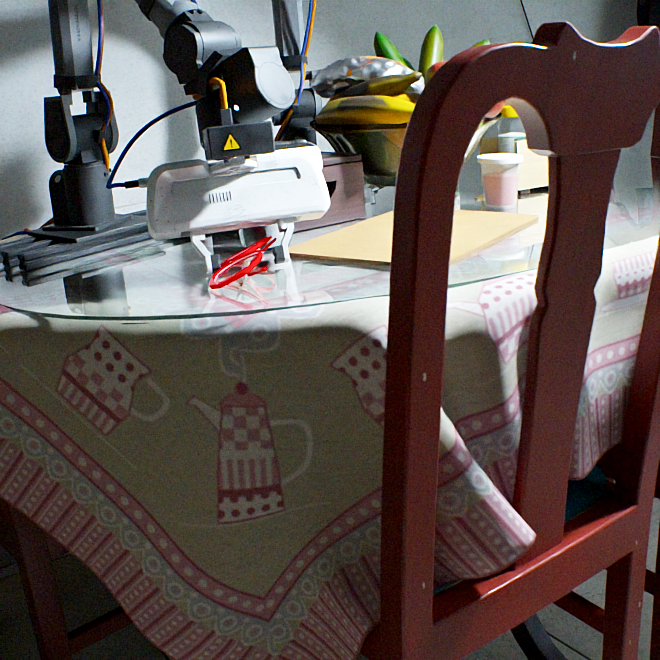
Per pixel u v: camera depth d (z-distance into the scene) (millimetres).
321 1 1583
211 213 834
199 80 825
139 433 769
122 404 762
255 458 751
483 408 763
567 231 673
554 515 825
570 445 799
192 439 757
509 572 808
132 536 807
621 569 948
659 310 822
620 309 849
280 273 861
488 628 791
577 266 700
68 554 1536
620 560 946
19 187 1326
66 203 1051
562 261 684
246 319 721
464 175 1491
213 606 808
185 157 1496
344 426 748
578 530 869
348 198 1084
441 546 749
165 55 846
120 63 1377
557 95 591
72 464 801
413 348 601
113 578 839
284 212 853
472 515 727
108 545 823
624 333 864
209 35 827
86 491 807
